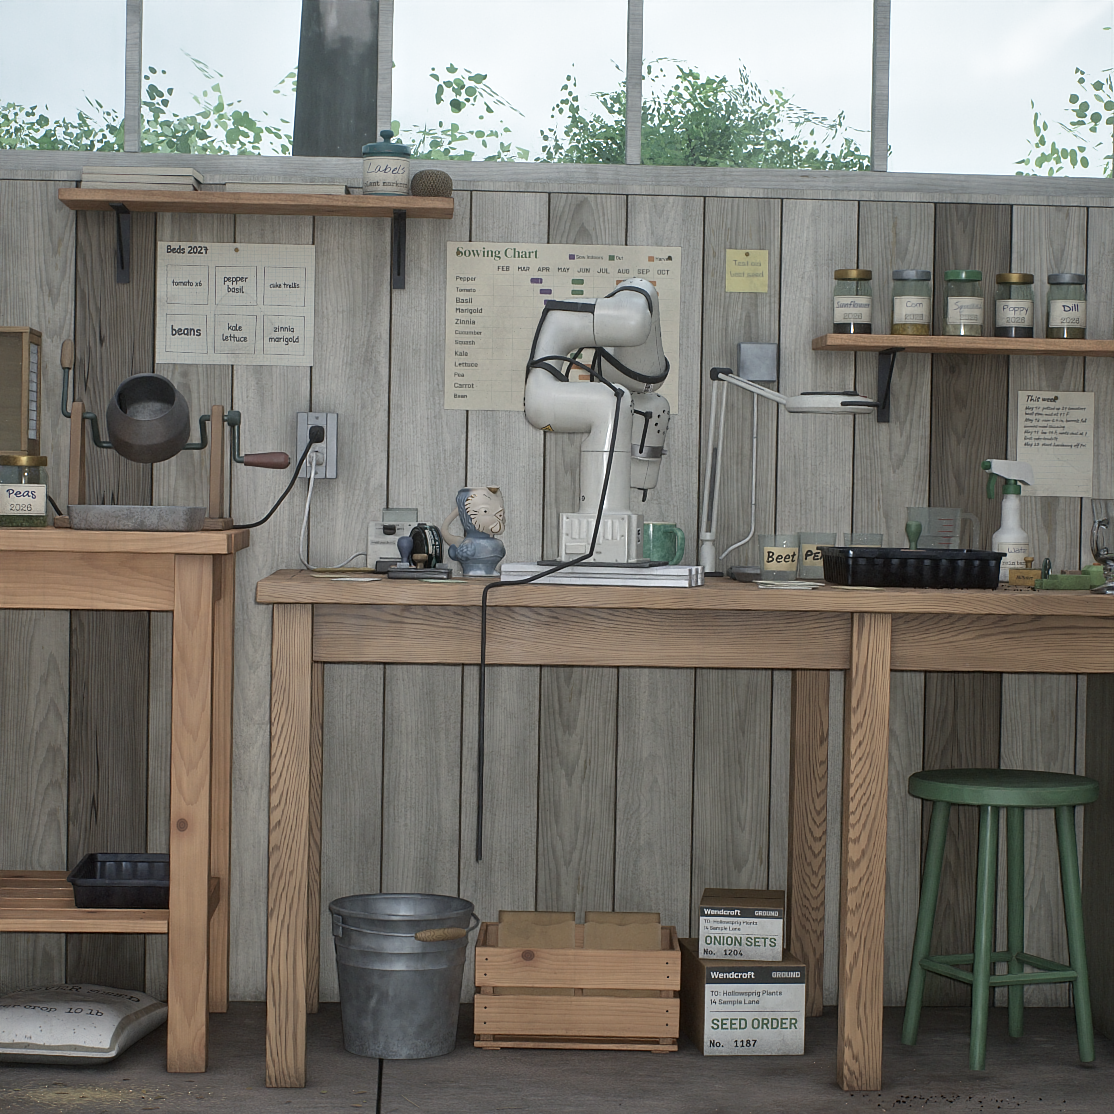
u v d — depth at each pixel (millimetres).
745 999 4322
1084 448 4762
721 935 4369
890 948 4765
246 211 4620
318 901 4603
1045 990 4783
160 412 4522
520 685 4715
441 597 4004
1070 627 4100
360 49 7879
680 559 4555
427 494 4697
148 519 4134
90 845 4678
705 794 4739
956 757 4763
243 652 4685
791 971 4330
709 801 4739
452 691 4708
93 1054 4111
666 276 4711
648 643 4063
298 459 4633
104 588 4112
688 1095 4028
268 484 4680
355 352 4683
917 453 4746
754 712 4740
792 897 4651
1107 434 4765
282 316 4673
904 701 4755
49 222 4647
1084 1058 4258
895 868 4762
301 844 4020
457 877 4717
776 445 4745
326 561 4689
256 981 4700
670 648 4065
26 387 4454
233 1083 4051
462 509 4396
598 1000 4332
